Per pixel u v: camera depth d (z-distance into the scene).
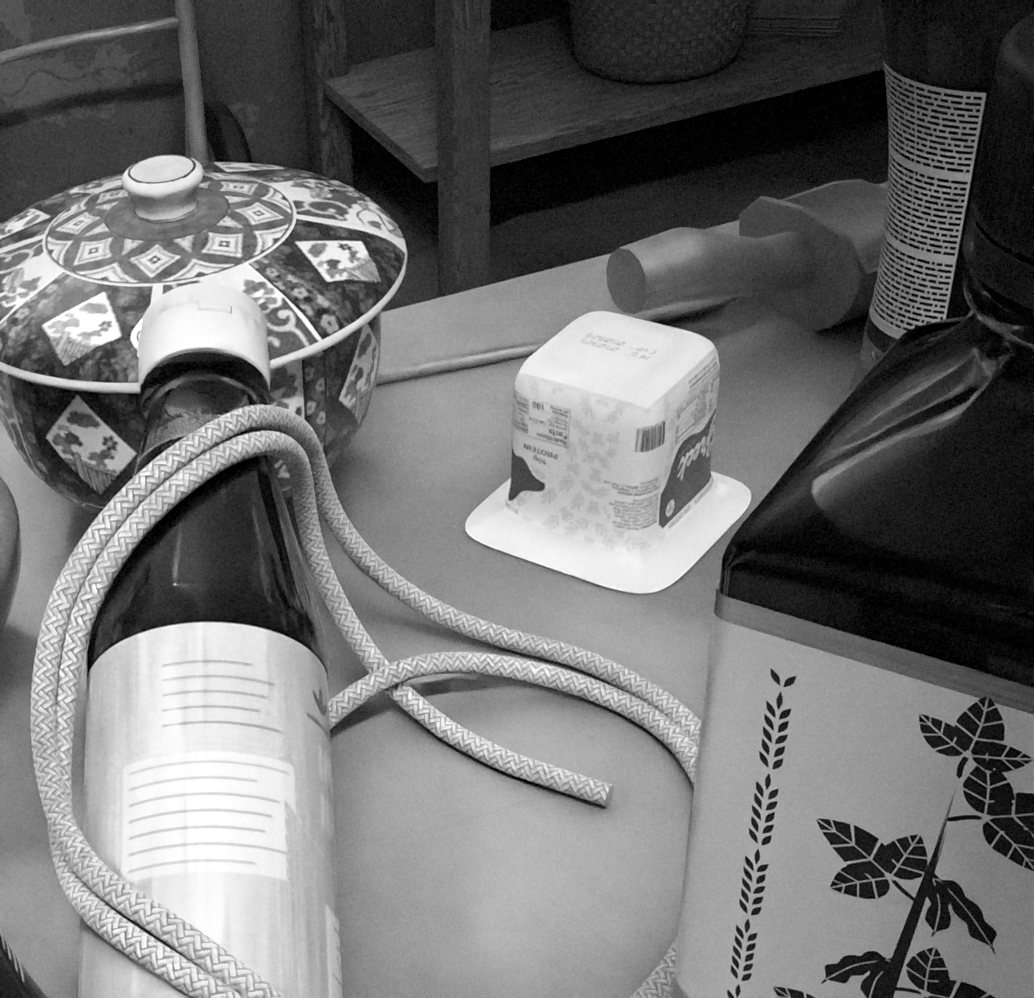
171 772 0.332
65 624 0.362
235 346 0.395
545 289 0.593
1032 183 0.162
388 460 0.525
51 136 2.541
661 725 0.414
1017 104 0.161
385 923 0.385
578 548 0.472
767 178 2.509
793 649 0.190
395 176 2.673
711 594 0.457
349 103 2.448
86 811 0.347
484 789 0.413
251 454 0.374
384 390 0.557
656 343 0.457
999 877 0.190
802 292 0.549
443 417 0.540
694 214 2.454
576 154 2.651
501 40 2.554
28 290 0.456
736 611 0.192
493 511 0.491
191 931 0.310
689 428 0.458
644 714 0.418
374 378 0.478
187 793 0.329
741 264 0.526
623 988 0.363
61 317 0.444
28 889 0.407
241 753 0.333
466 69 2.068
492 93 2.410
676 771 0.409
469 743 0.419
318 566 0.425
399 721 0.435
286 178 0.487
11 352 0.445
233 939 0.315
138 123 2.565
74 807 0.426
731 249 0.524
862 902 0.205
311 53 2.510
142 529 0.362
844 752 0.194
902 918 0.202
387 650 0.457
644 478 0.452
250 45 2.543
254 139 2.630
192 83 2.344
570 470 0.463
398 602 0.472
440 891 0.390
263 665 0.344
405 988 0.370
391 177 2.673
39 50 2.286
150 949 0.310
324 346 0.435
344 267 0.448
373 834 0.406
